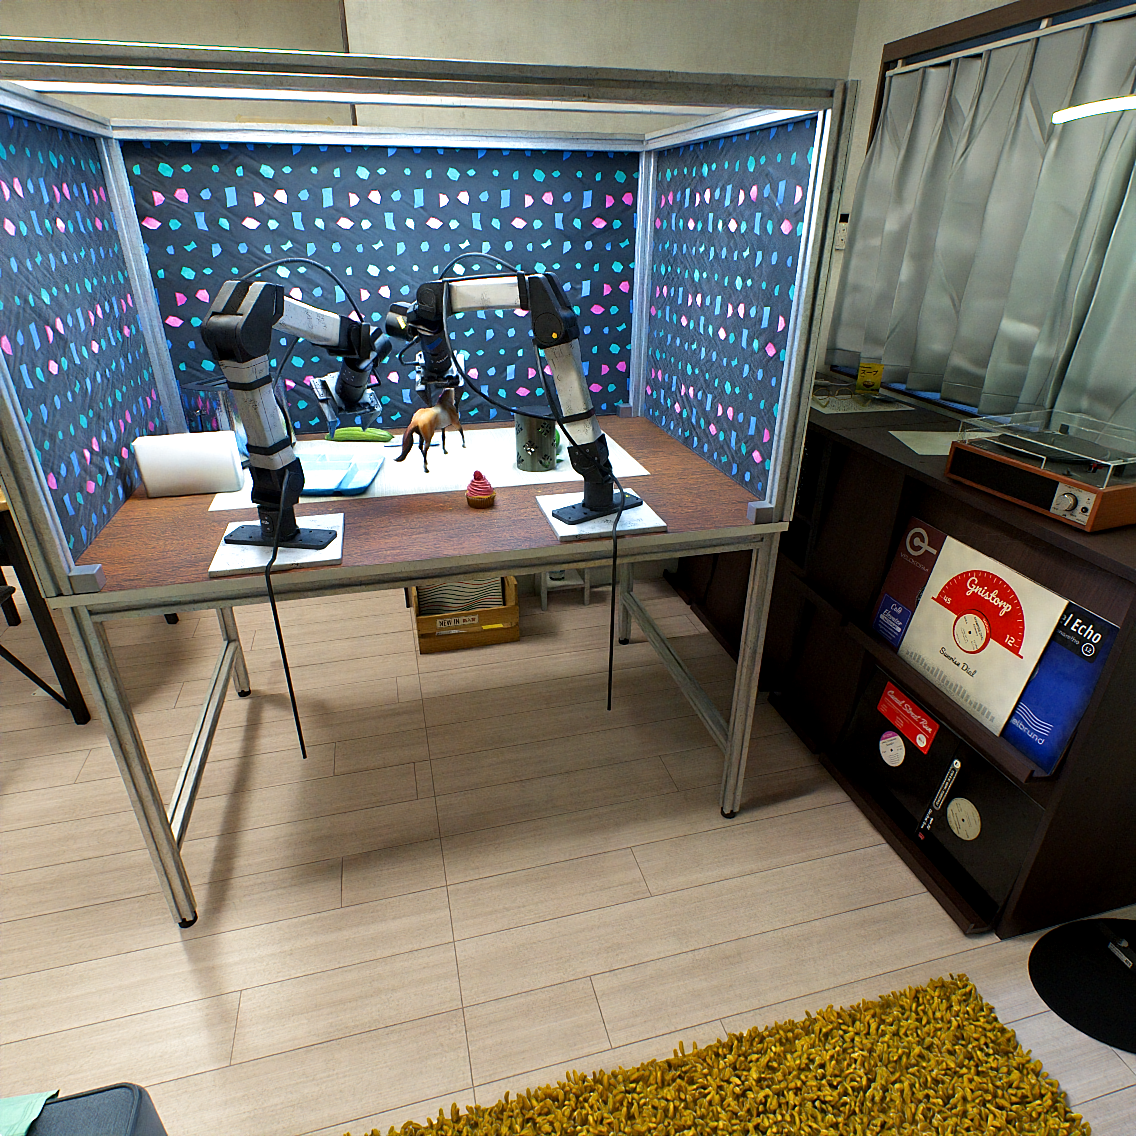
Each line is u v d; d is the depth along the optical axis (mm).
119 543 1369
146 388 1786
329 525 1415
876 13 2242
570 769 2015
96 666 1266
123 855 1742
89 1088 1277
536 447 1823
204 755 1778
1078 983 1448
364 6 1997
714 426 1766
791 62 2335
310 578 1273
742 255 1544
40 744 2106
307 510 1524
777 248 1410
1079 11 1662
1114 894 1581
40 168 1328
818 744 2039
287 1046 1343
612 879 1682
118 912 1600
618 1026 1377
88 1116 893
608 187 1964
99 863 1720
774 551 1512
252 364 1177
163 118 3196
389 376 2039
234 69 946
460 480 1695
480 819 1848
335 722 2200
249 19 3123
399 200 1854
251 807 1884
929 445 1796
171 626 2711
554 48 2154
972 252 2023
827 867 1714
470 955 1508
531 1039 1355
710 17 2222
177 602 1251
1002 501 1446
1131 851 1516
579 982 1456
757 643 1618
